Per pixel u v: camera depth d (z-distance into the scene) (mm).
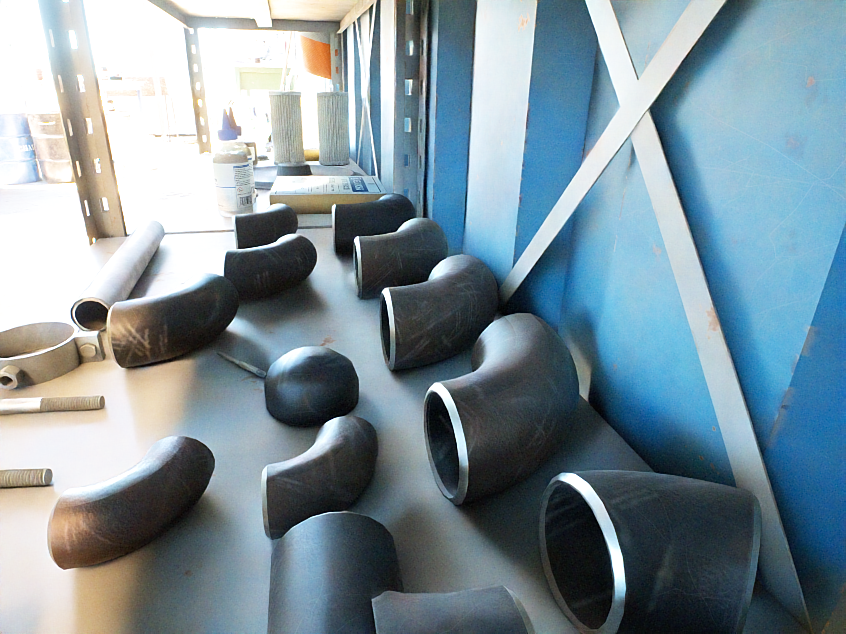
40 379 352
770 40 202
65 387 349
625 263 308
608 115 371
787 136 199
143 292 513
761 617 203
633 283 303
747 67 214
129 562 221
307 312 476
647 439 300
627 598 166
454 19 617
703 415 256
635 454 298
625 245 307
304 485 227
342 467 239
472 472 230
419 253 501
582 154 408
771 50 202
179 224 767
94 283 442
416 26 684
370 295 494
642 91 270
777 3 197
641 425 305
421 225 541
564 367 284
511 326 317
